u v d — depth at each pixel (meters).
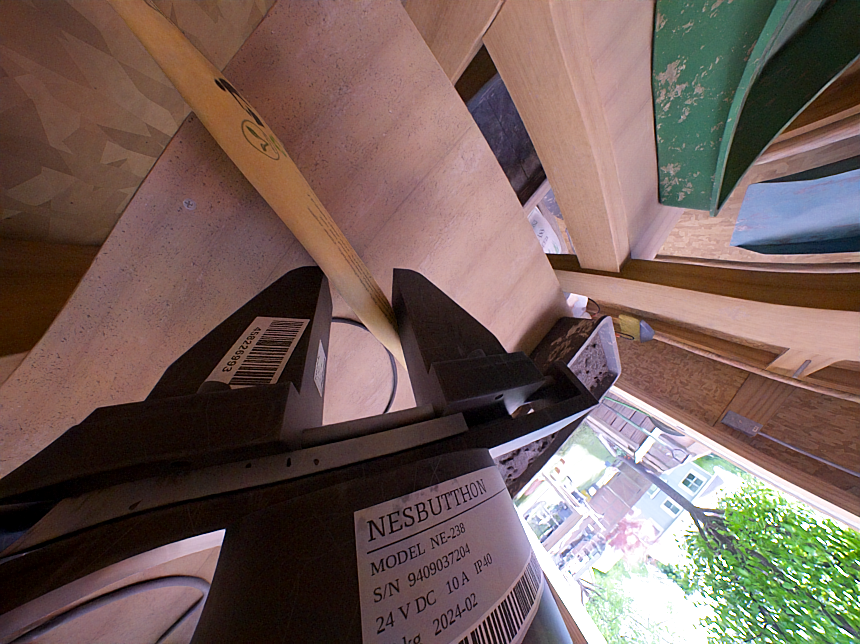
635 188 0.192
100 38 0.095
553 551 2.743
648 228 0.233
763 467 0.714
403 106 0.105
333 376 0.153
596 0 0.104
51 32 0.089
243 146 0.052
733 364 0.861
